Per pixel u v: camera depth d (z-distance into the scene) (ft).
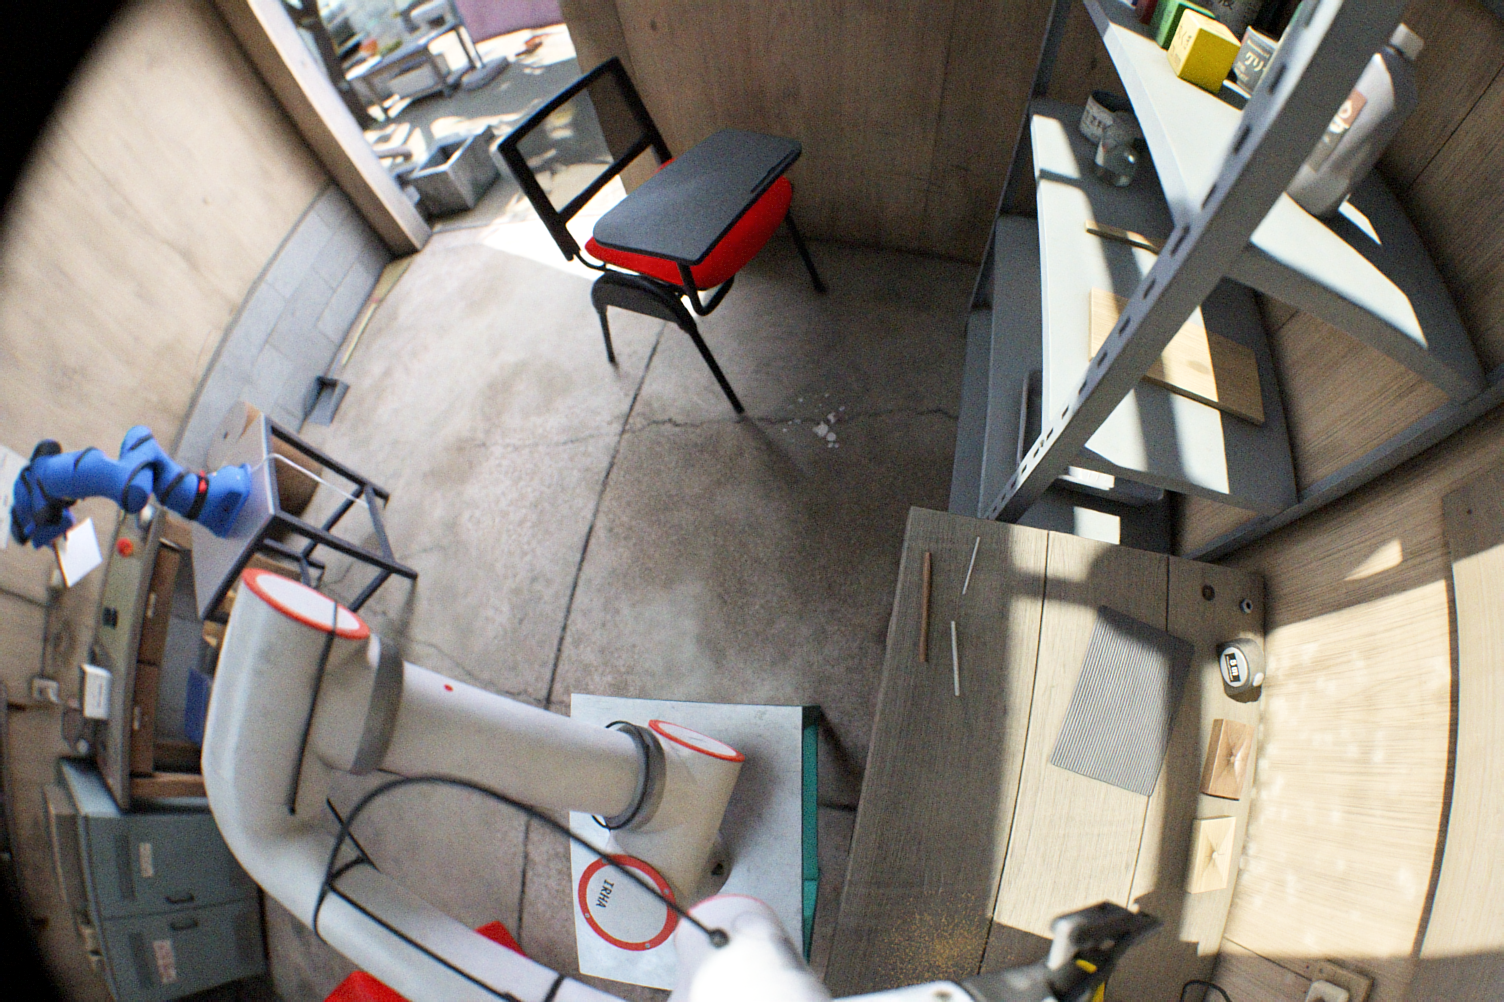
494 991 0.705
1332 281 0.873
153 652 2.384
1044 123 2.622
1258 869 1.659
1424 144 0.864
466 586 4.712
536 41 8.342
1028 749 1.960
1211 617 2.099
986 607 2.116
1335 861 1.252
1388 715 1.227
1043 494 3.168
